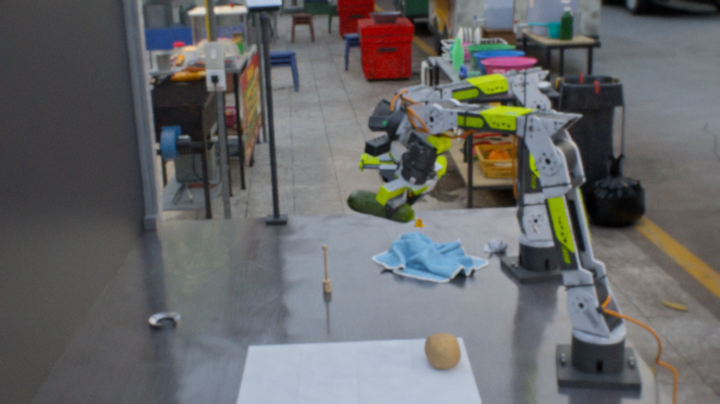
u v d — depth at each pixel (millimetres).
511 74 2002
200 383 1645
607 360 1586
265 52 2406
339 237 2398
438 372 1654
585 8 9924
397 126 1759
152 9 9446
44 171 1710
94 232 2028
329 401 1566
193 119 4783
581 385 1580
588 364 1597
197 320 1913
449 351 1634
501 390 1584
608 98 5133
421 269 2145
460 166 5675
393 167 1918
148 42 9392
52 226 1744
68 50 1888
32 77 1665
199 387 1631
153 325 1881
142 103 2455
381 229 2450
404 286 2057
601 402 1533
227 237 2429
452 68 6205
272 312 1941
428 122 1700
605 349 1580
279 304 1981
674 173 6131
